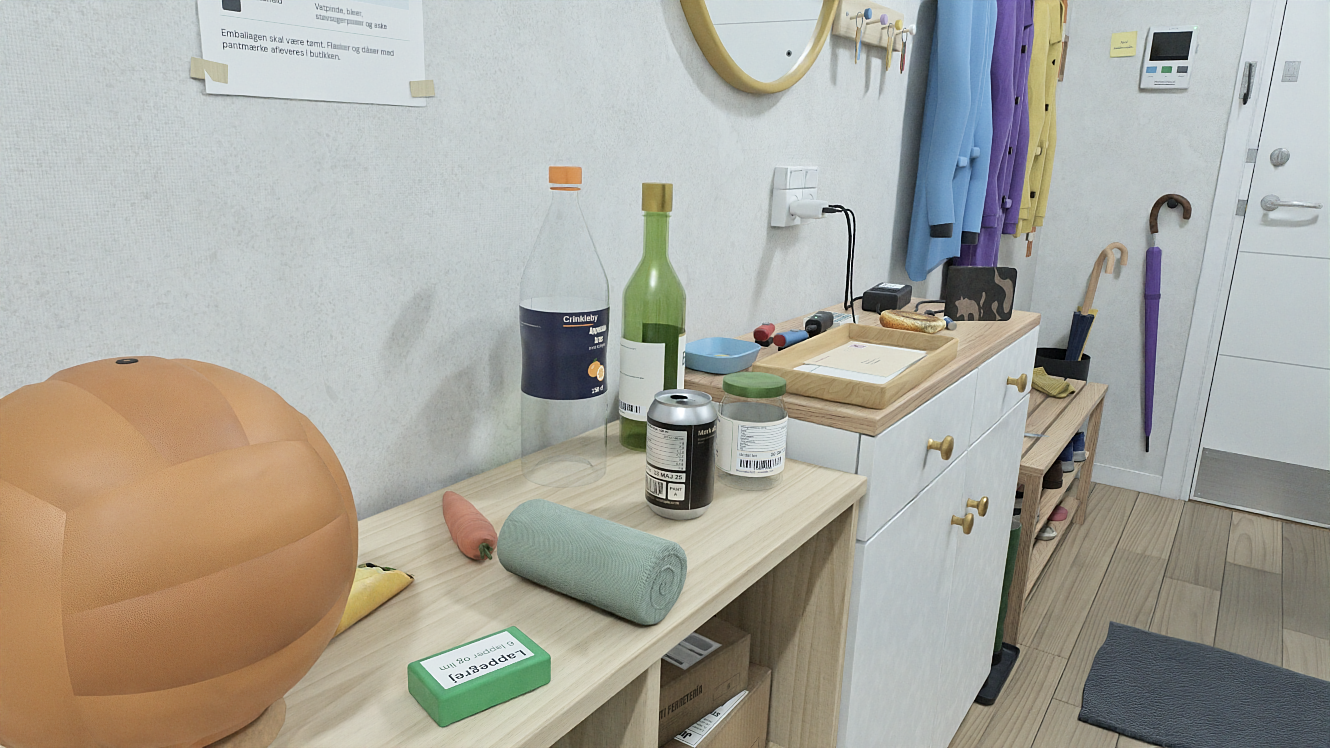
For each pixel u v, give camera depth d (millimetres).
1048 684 1997
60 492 401
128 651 402
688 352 1153
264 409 479
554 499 889
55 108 581
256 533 436
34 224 582
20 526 394
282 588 446
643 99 1104
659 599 657
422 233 851
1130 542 2743
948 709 1569
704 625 974
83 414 425
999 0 2068
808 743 1065
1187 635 2221
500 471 958
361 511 846
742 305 1410
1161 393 3068
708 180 1263
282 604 447
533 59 935
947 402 1218
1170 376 3042
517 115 929
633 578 635
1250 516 2973
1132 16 2900
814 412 1028
